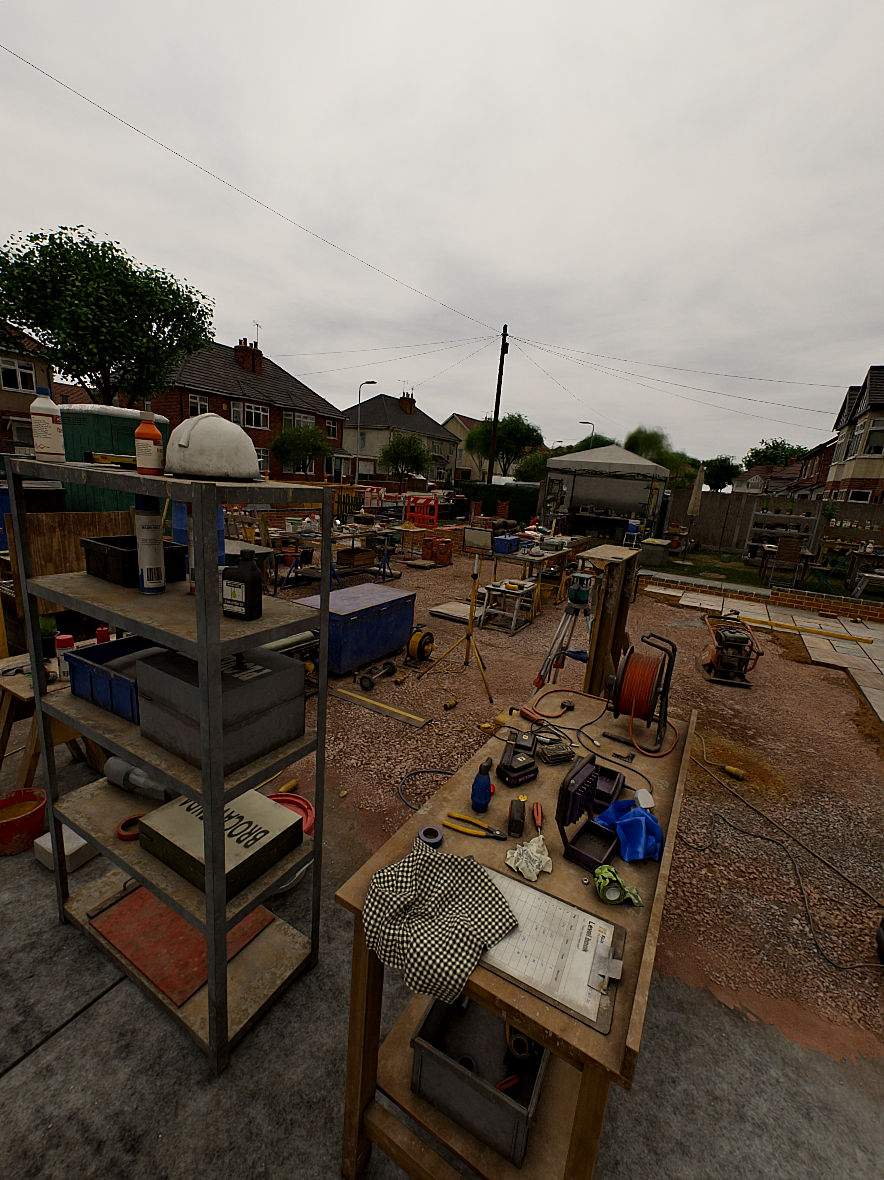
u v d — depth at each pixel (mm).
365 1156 1278
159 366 16632
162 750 1416
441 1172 1127
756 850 2550
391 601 4460
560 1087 1281
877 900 2281
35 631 1622
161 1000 1557
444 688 4090
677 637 6101
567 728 1830
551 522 15449
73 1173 1248
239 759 1352
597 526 17134
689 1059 1592
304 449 29540
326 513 1386
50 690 2244
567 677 4565
